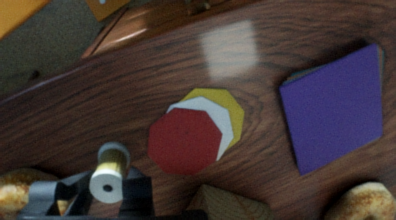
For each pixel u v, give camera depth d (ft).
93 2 2.837
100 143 0.822
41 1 0.524
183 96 0.793
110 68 0.735
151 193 0.565
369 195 0.949
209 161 0.869
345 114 0.831
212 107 0.803
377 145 0.966
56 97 0.748
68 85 0.739
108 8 2.885
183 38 0.727
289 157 0.928
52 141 0.801
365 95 0.813
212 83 0.788
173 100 0.794
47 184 0.571
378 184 1.009
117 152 0.799
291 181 0.975
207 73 0.774
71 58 3.087
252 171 0.931
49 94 0.741
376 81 0.797
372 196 0.947
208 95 0.794
